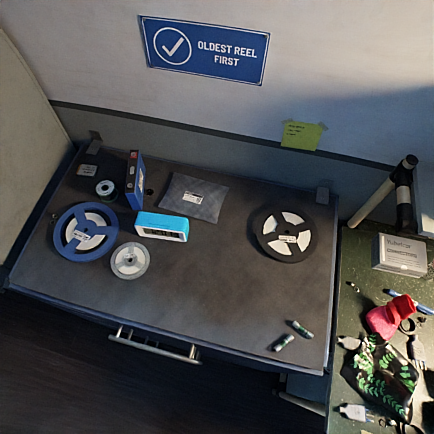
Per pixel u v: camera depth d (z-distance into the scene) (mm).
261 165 852
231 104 686
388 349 734
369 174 773
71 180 873
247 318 694
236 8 493
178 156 914
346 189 853
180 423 1368
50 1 567
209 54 584
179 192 836
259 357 674
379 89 556
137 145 918
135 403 1405
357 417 664
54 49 661
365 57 509
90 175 872
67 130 939
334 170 795
